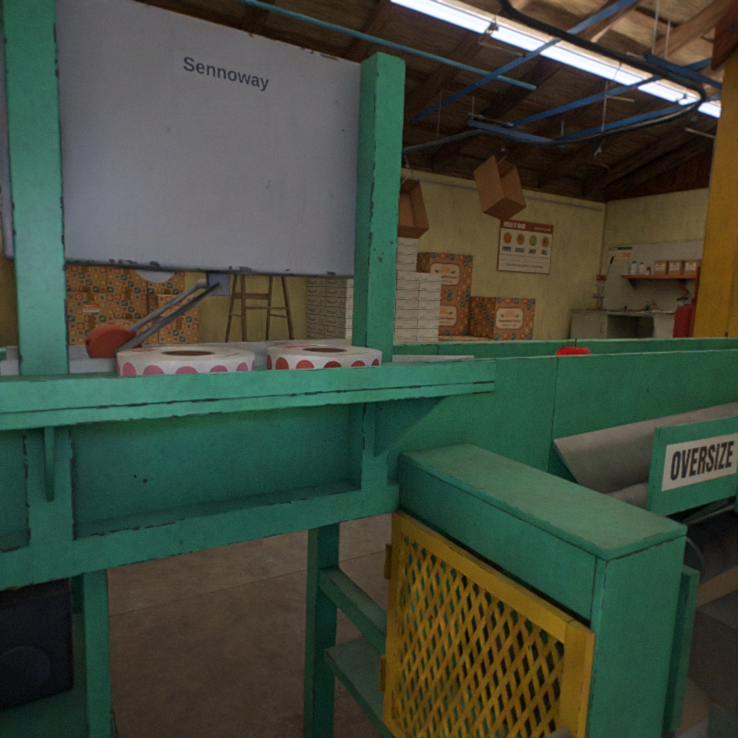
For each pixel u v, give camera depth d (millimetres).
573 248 7747
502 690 603
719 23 2954
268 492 688
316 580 1117
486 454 782
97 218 553
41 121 485
